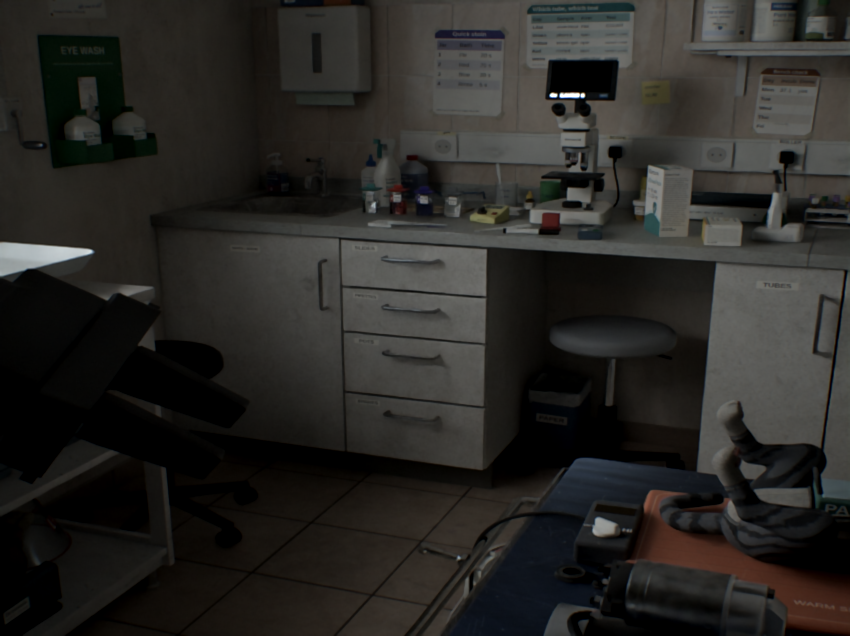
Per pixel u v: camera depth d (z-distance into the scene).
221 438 3.272
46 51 2.532
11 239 2.515
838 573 1.145
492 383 2.879
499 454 3.256
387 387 2.926
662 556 1.184
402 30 3.205
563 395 3.108
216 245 2.977
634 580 0.882
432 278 2.775
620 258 3.146
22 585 2.074
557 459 3.060
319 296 2.866
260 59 3.400
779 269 2.457
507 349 2.972
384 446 2.989
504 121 3.183
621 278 3.164
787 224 2.579
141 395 0.514
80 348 0.465
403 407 2.928
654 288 3.138
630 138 3.031
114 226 2.862
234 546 2.650
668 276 3.112
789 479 1.204
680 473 1.453
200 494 2.804
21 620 2.074
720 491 1.393
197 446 0.474
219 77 3.238
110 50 2.745
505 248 2.836
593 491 1.394
